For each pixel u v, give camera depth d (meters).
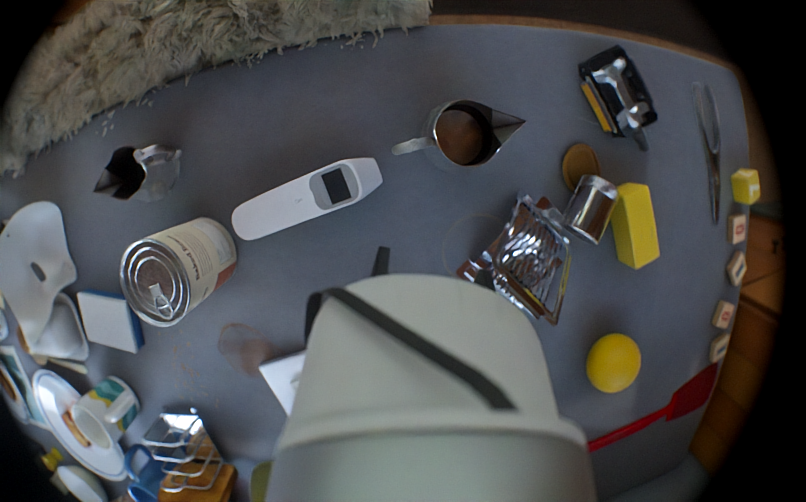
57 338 0.339
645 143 0.303
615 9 0.887
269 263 0.361
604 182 0.293
